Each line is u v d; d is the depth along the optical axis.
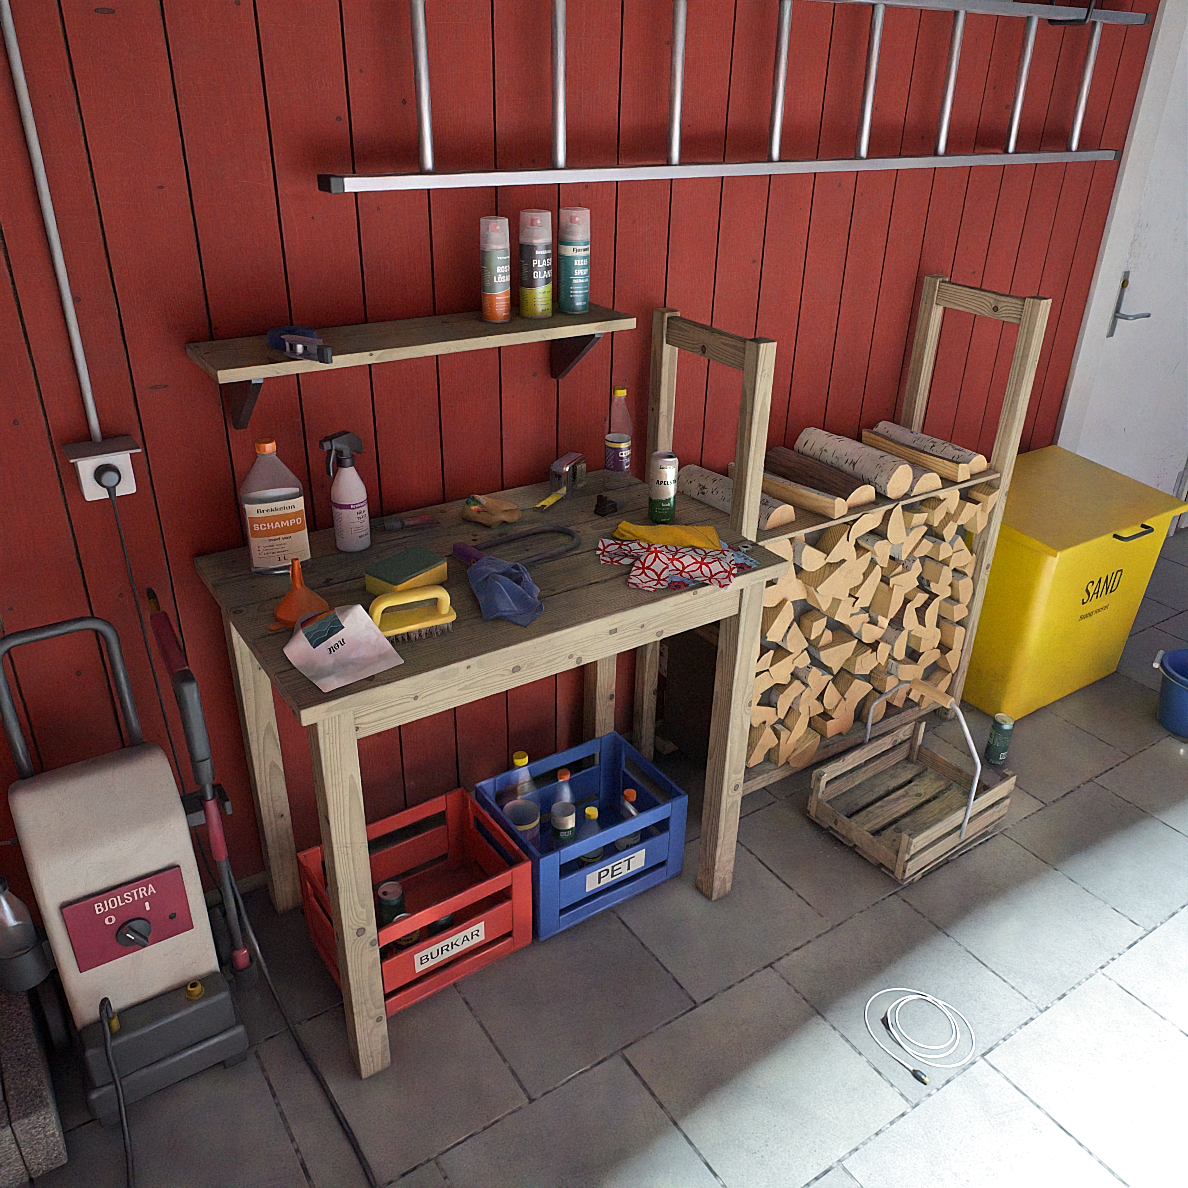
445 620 1.659
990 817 2.546
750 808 2.644
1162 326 3.625
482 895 2.060
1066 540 2.747
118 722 1.998
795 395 2.674
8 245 1.564
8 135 1.509
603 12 1.953
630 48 2.015
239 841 2.248
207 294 1.754
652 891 2.368
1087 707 3.108
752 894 2.368
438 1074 1.927
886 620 2.672
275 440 1.927
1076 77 2.795
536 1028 2.024
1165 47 2.927
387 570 1.784
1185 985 2.160
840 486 2.431
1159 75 2.963
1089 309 3.249
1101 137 2.965
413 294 1.965
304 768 2.268
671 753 2.848
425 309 1.992
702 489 2.434
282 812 2.169
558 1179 1.751
